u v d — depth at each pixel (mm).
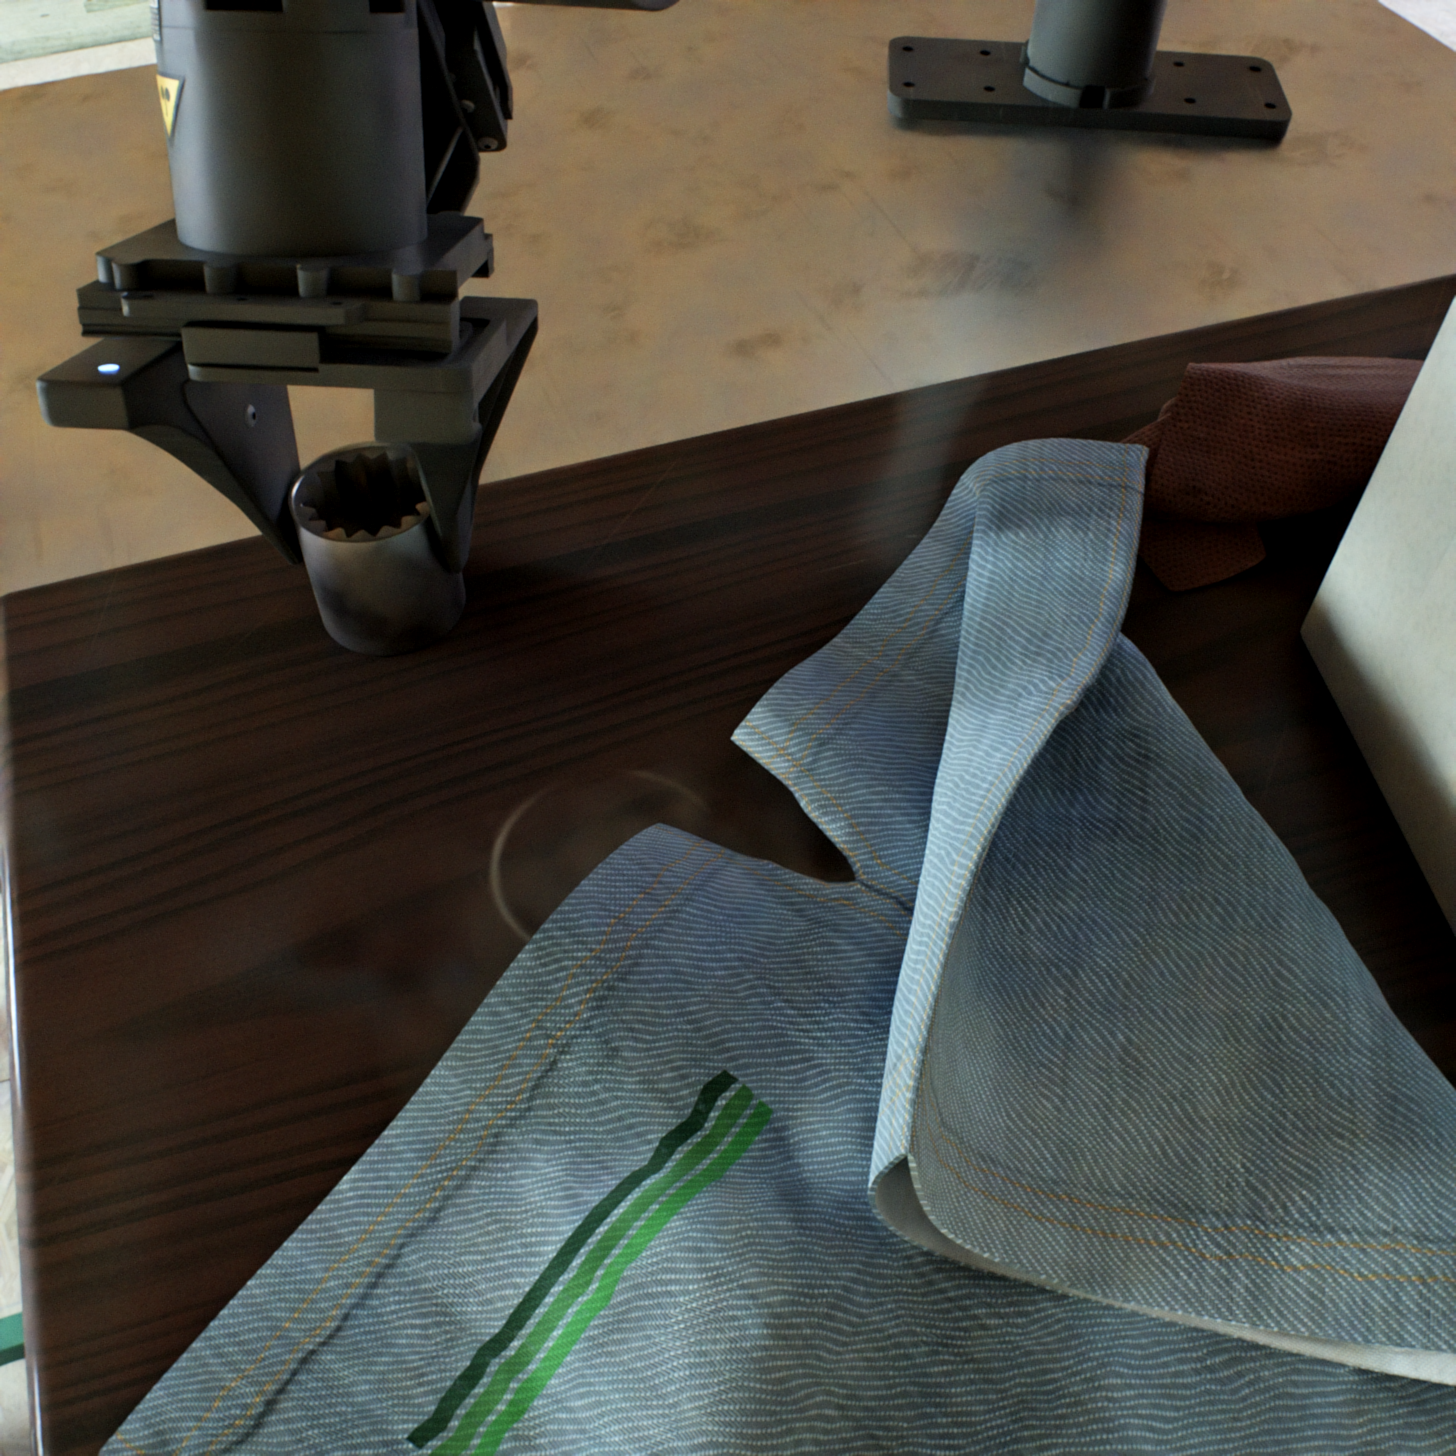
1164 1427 277
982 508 428
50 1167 313
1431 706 354
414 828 375
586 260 601
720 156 659
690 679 410
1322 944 332
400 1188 308
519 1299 291
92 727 396
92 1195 309
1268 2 782
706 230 617
